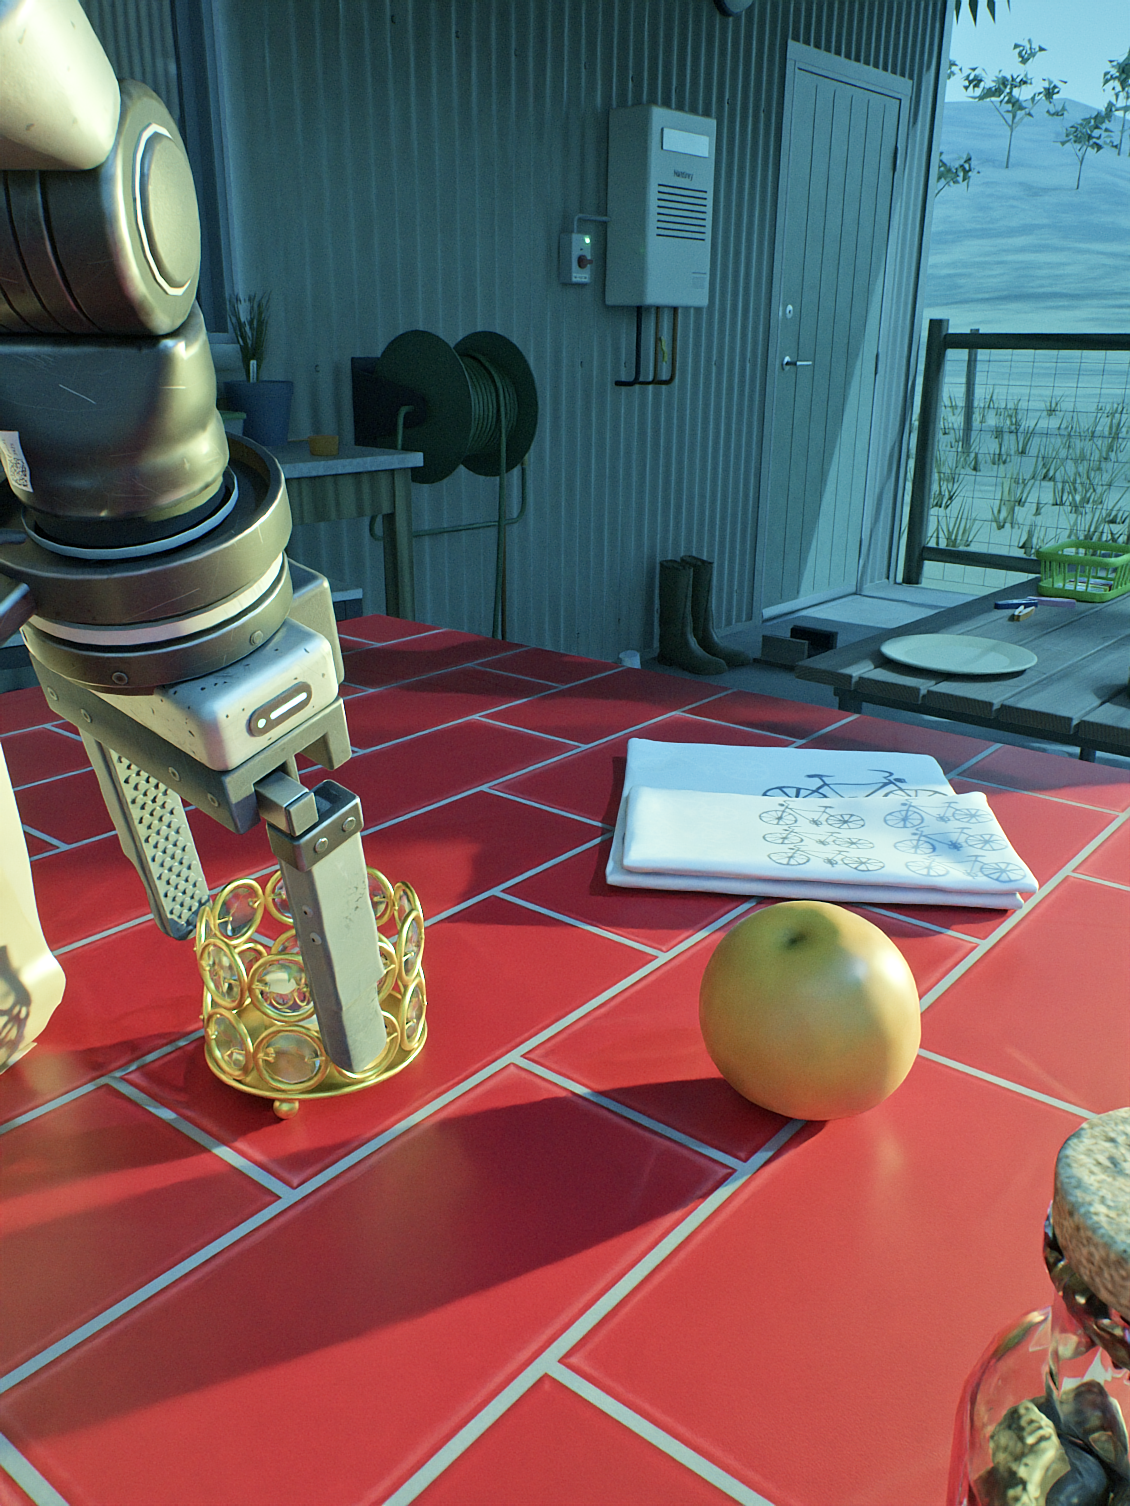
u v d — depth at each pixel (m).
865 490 5.587
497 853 0.602
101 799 0.666
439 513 3.630
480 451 3.296
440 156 3.368
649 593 4.523
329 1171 0.374
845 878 0.543
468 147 3.421
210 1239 0.346
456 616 3.785
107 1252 0.341
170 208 0.238
